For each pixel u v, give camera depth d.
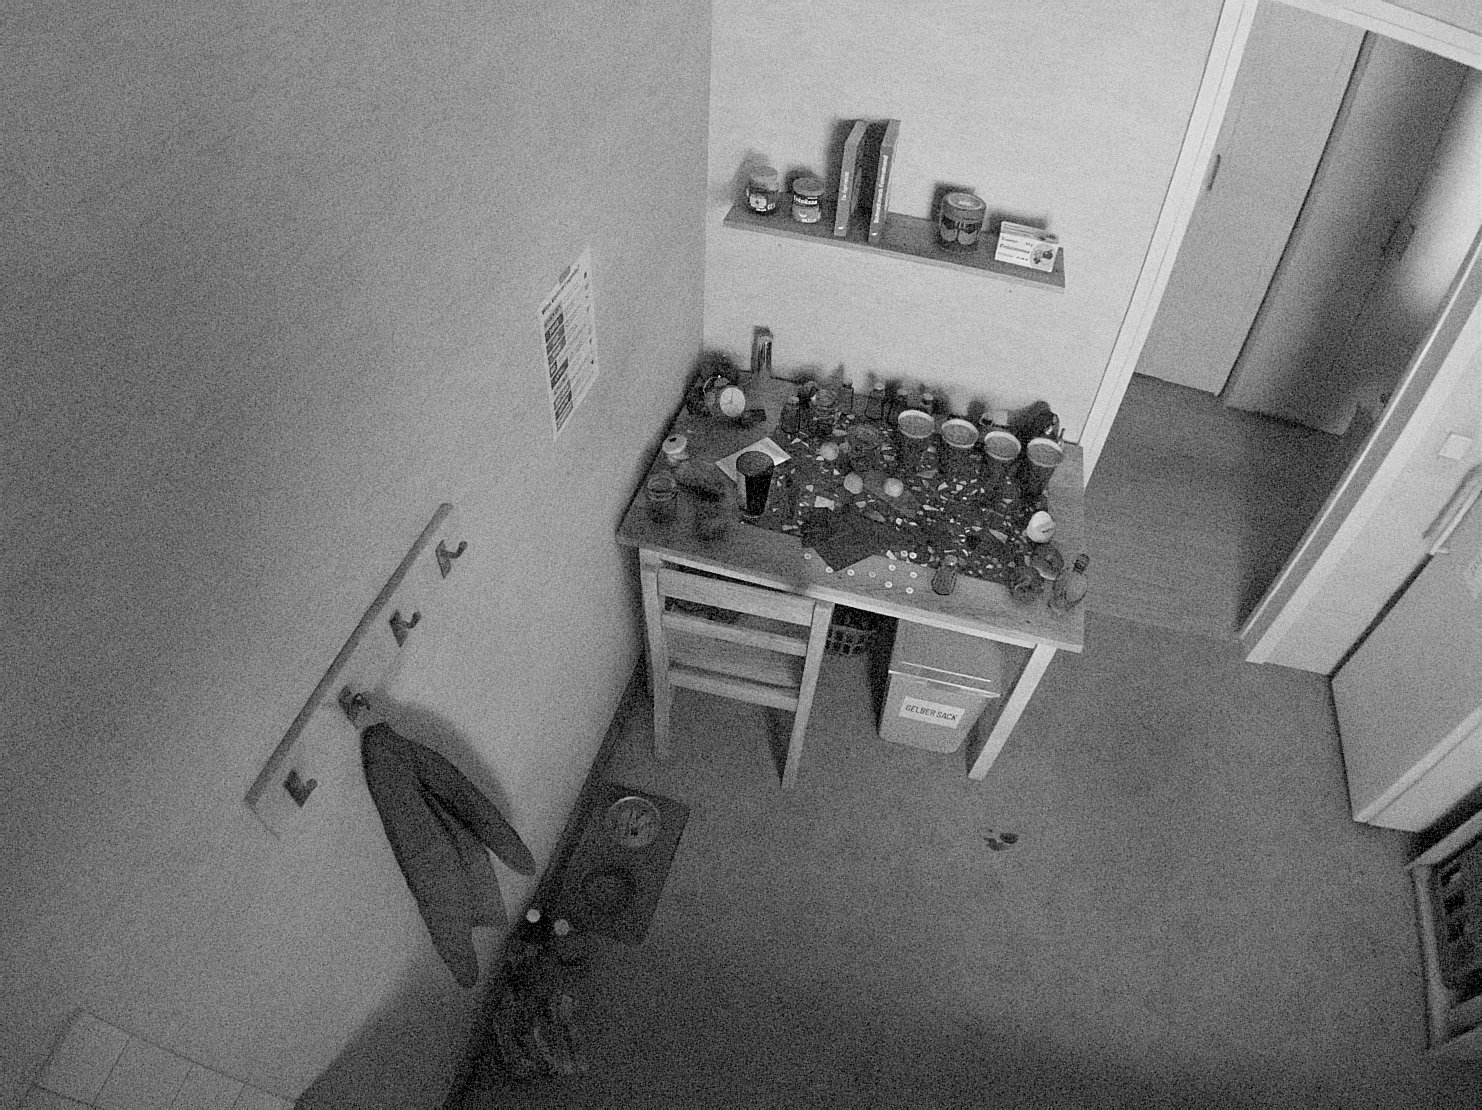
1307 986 1.878
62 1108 0.585
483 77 1.052
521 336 1.359
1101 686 2.634
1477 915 1.733
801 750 2.229
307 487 0.906
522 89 1.159
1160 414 3.673
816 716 2.547
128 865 0.694
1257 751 2.441
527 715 1.753
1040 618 1.905
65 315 0.551
